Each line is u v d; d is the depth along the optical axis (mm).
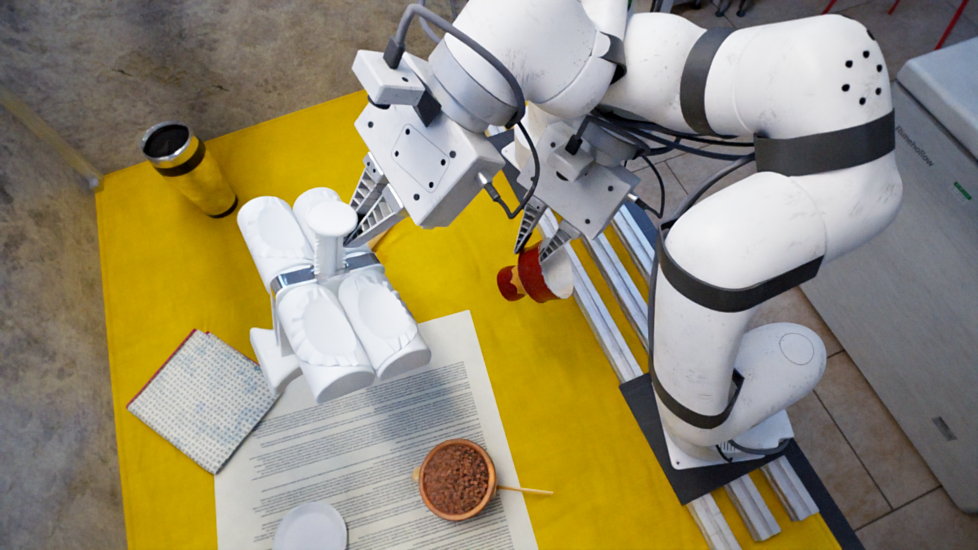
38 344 705
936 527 1520
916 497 1558
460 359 831
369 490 748
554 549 709
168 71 902
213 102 984
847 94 321
